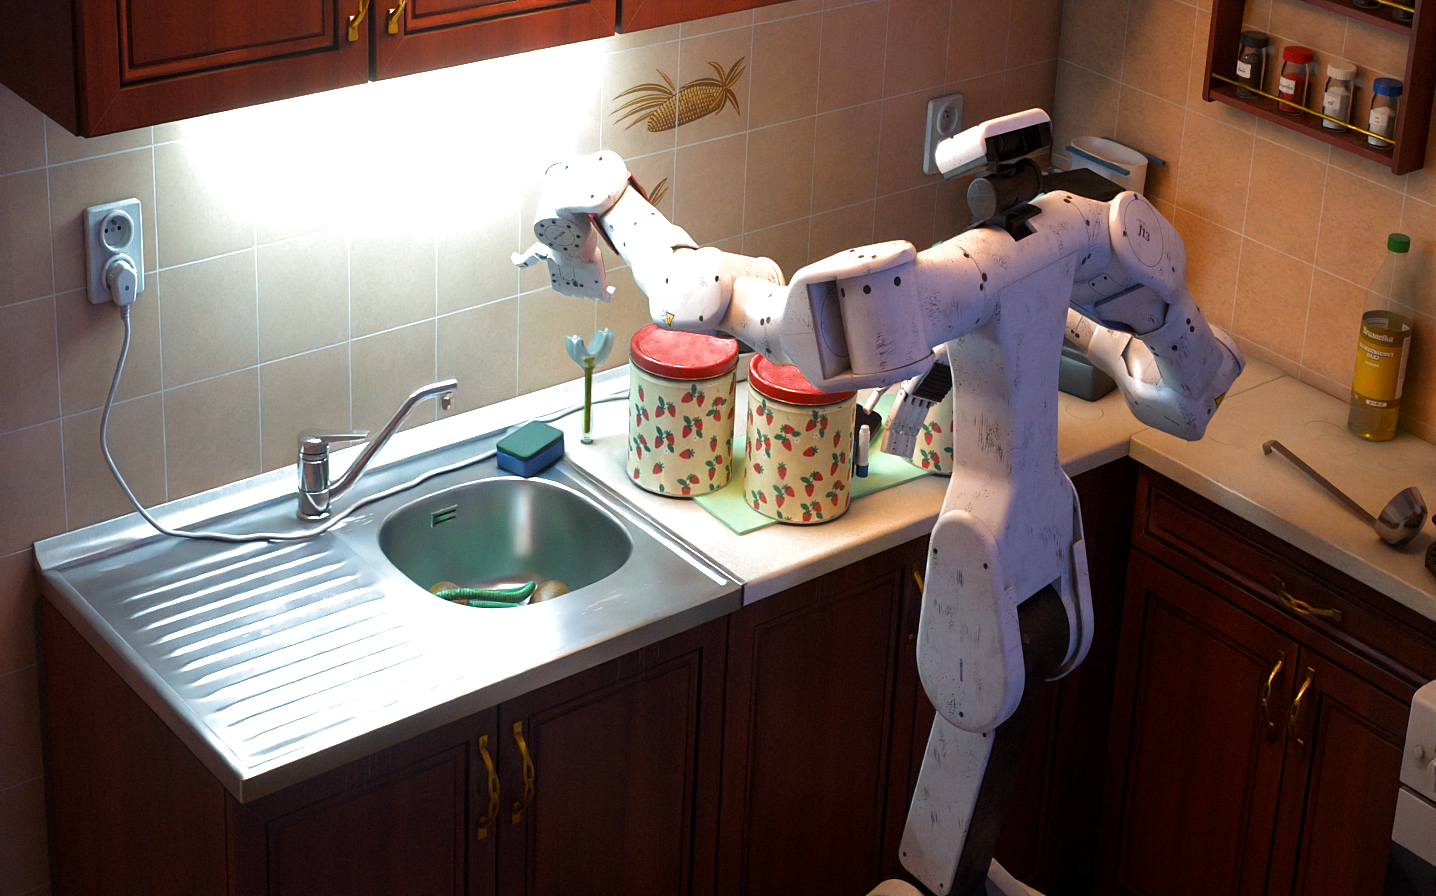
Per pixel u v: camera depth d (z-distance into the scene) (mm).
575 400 3780
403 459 3582
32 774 3349
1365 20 3708
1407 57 3655
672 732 3350
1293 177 3958
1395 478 3712
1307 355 4002
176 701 2973
